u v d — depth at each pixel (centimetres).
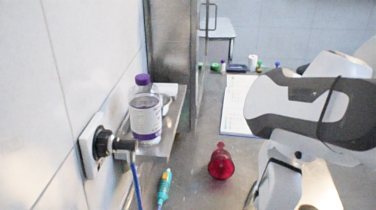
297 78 35.8
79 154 55.7
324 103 28.7
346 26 283.7
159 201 94.4
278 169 54.2
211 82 163.3
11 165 37.8
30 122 40.9
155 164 111.3
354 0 272.2
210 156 114.6
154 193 100.1
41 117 43.3
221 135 125.1
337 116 27.3
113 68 69.6
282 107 35.9
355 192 216.5
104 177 68.6
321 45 295.0
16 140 38.4
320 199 97.9
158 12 93.5
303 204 94.2
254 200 62.4
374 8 273.4
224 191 100.6
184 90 96.5
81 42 53.7
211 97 150.3
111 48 67.7
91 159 56.4
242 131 125.1
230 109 138.9
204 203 96.6
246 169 108.9
